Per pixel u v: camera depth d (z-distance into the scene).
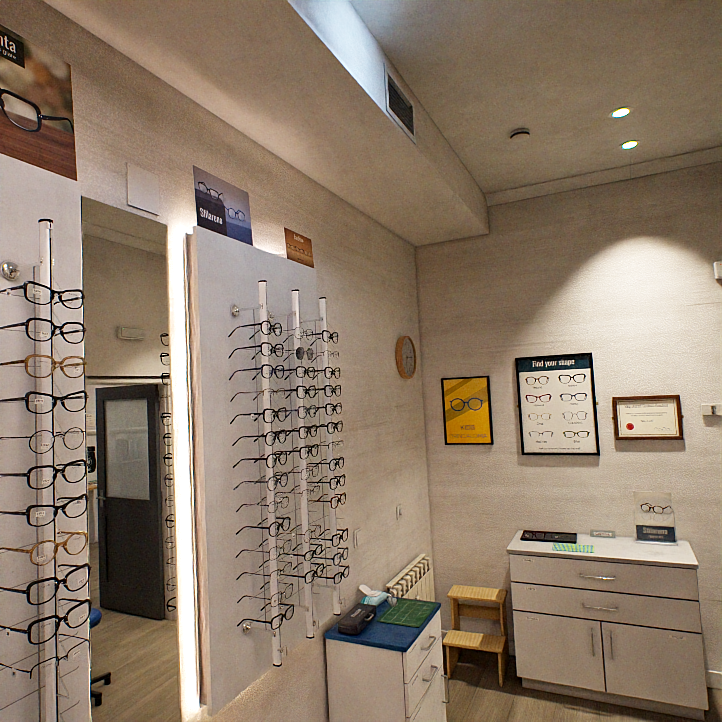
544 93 2.541
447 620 3.914
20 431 1.220
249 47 1.682
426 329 4.059
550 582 3.188
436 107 2.619
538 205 3.735
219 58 1.728
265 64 1.772
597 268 3.558
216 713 1.842
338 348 2.857
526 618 3.240
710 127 2.977
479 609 3.718
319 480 2.338
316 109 2.068
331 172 2.664
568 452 3.588
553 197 3.694
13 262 1.224
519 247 3.782
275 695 2.148
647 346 3.415
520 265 3.774
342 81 1.890
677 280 3.356
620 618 3.022
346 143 2.362
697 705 2.851
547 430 3.651
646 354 3.416
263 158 2.345
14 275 1.222
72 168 1.398
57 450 1.296
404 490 3.568
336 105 2.046
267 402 1.857
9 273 1.212
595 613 3.078
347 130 2.245
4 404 1.192
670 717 2.937
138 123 1.717
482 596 3.589
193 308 1.813
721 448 3.227
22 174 1.267
